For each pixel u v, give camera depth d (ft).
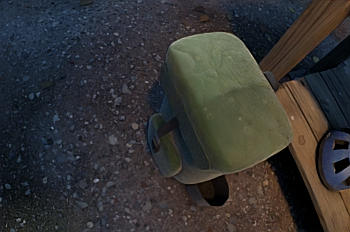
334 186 1.677
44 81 2.408
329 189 1.796
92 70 2.640
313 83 2.332
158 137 1.418
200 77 1.088
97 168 2.187
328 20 1.200
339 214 1.708
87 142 2.274
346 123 2.222
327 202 1.734
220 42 1.204
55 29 2.784
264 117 1.061
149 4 3.371
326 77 2.460
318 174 1.834
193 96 1.071
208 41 1.187
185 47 1.150
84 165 2.167
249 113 1.051
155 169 2.328
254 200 2.415
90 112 2.418
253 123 1.030
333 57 2.609
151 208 2.155
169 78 1.222
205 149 1.058
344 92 2.452
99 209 2.013
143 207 2.131
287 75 3.394
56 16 2.884
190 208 2.234
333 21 1.205
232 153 0.968
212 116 1.023
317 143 1.981
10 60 2.425
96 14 3.053
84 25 2.922
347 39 2.310
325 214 1.678
